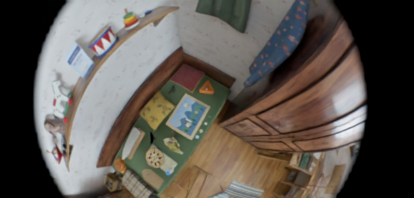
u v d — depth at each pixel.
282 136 0.497
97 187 0.428
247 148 1.315
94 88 0.410
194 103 1.080
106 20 0.235
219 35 0.694
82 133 0.351
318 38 0.071
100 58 0.278
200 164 1.233
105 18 0.218
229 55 0.823
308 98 0.195
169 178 0.790
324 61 0.077
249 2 0.278
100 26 0.226
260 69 0.341
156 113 0.934
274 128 0.494
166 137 0.950
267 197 0.909
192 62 1.177
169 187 1.069
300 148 0.427
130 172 0.707
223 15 0.415
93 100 0.431
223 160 1.256
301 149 0.422
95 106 0.464
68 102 0.158
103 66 0.415
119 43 0.310
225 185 1.102
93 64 0.257
